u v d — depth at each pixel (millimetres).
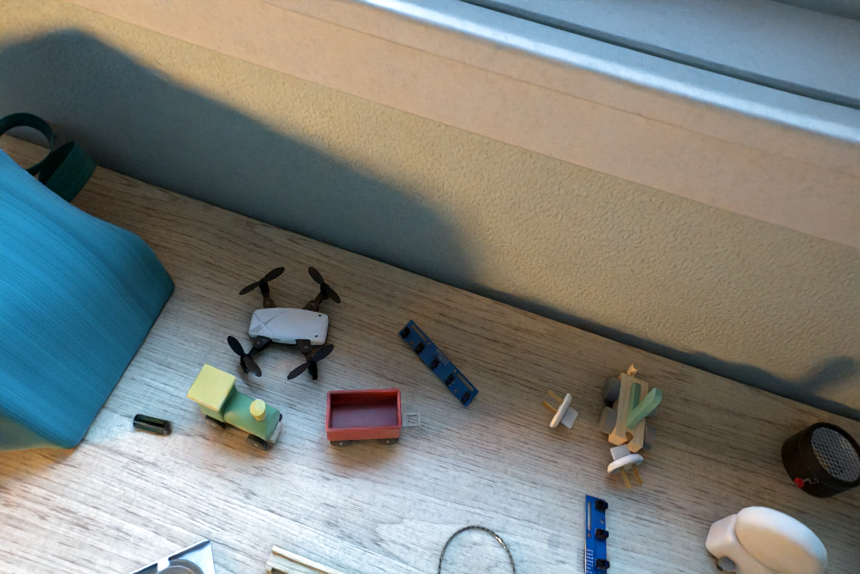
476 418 514
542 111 397
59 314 434
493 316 573
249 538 443
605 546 465
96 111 578
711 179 397
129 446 471
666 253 482
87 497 448
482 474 488
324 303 561
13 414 414
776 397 557
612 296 547
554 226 498
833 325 487
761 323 512
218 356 520
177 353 518
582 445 511
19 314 410
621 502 487
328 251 594
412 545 452
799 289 468
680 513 488
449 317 567
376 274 585
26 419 421
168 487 457
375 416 479
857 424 550
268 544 443
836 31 377
